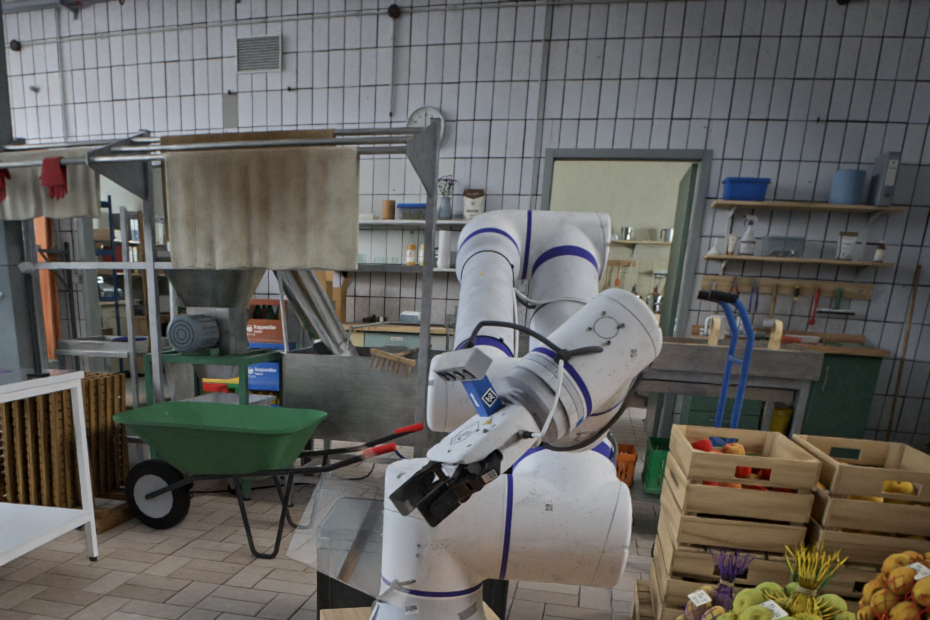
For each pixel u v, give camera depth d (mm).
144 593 2967
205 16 5710
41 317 3907
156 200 10415
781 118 4950
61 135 6355
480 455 817
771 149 5031
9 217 3444
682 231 5520
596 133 5293
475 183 5628
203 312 4134
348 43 5515
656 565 2588
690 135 5136
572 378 830
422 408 3506
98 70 6076
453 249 5838
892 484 2153
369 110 5644
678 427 2530
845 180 4792
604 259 1354
